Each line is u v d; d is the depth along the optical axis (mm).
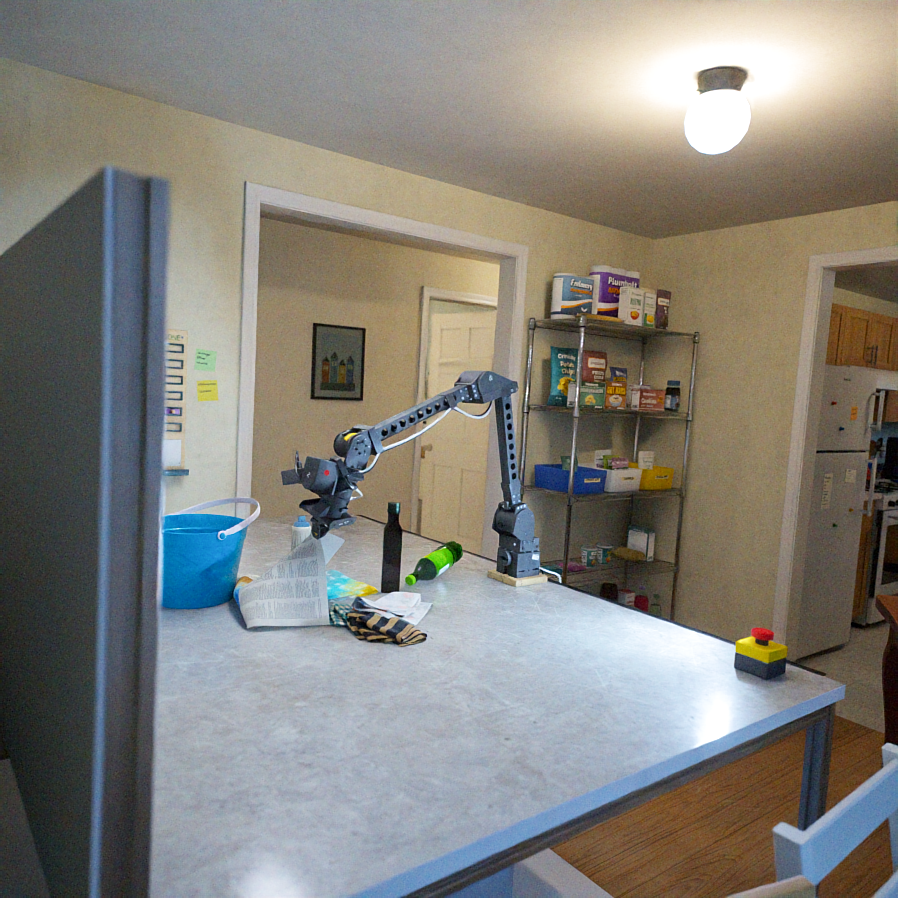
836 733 3270
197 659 1313
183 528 1755
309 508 1585
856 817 1026
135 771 594
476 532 5707
